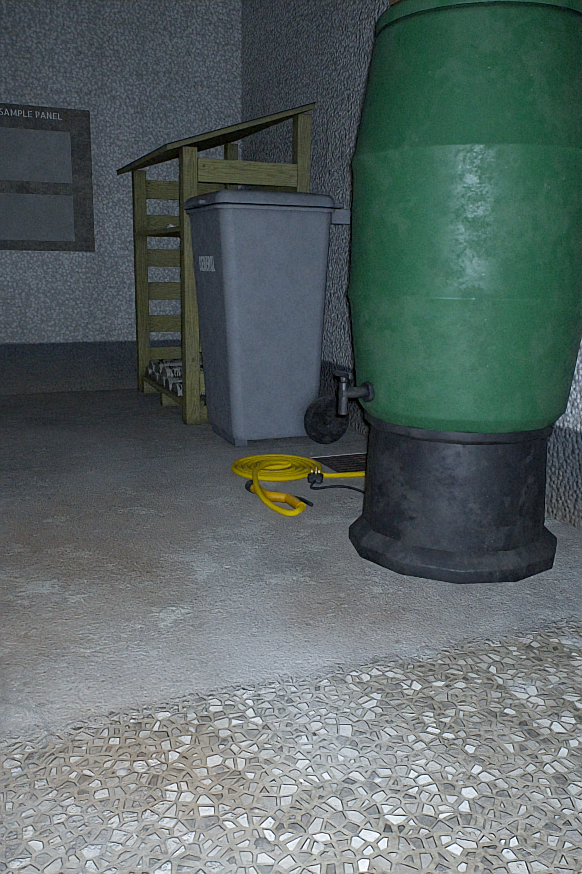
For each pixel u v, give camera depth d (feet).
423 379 5.375
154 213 13.450
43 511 7.052
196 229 9.710
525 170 4.934
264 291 9.130
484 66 4.871
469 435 5.434
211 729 3.797
